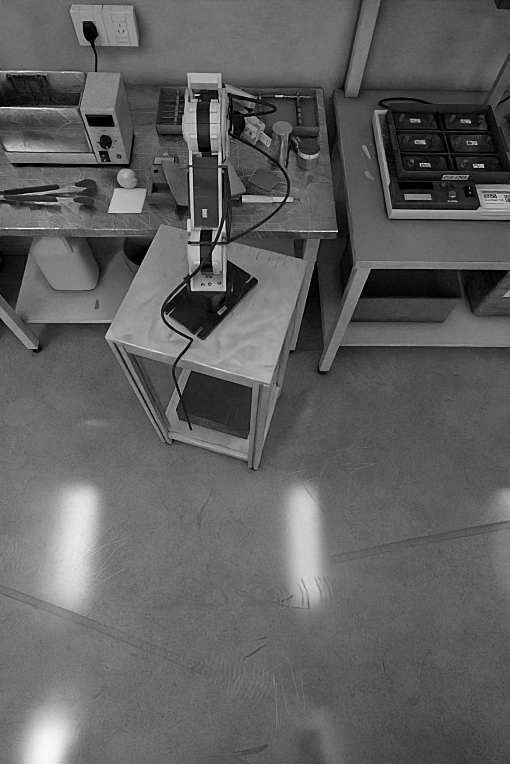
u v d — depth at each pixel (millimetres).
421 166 1233
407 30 1309
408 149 1260
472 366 1957
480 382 1927
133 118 1375
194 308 1046
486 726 1436
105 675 1471
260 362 1004
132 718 1426
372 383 1914
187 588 1581
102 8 1248
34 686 1455
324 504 1707
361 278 1318
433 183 1204
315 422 1839
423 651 1517
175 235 1145
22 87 1229
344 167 1313
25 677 1465
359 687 1472
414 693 1468
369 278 1883
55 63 1387
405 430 1832
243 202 1246
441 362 1962
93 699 1444
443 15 1275
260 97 1391
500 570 1625
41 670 1473
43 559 1609
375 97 1437
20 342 1960
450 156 1261
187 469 1750
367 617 1555
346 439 1812
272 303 1068
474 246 1200
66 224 1202
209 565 1612
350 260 1712
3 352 1939
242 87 1444
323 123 1383
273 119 1380
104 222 1208
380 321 1796
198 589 1580
